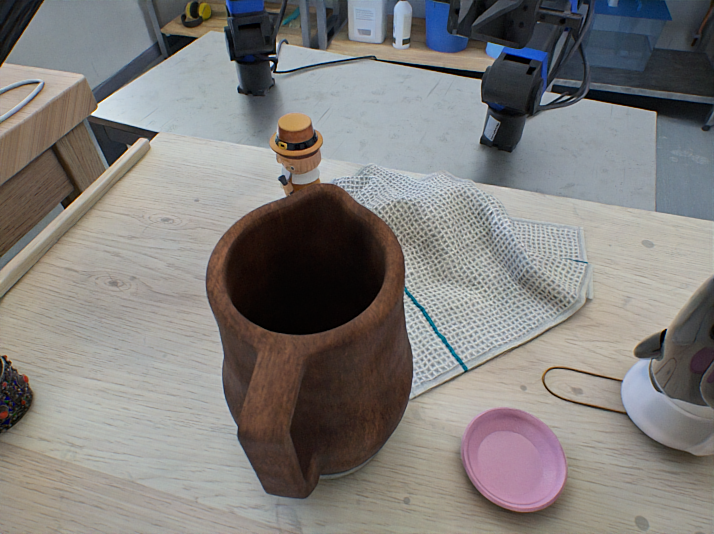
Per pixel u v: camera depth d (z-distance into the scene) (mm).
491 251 484
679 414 336
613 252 508
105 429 378
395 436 374
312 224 307
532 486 345
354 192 544
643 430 362
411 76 932
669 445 352
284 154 468
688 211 1855
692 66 2328
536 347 429
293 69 941
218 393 399
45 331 441
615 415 385
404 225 487
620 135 793
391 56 2382
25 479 352
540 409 389
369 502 342
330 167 609
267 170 605
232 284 277
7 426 375
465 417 384
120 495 345
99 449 367
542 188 699
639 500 342
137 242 519
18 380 378
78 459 362
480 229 491
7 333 439
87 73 2312
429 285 473
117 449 367
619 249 511
